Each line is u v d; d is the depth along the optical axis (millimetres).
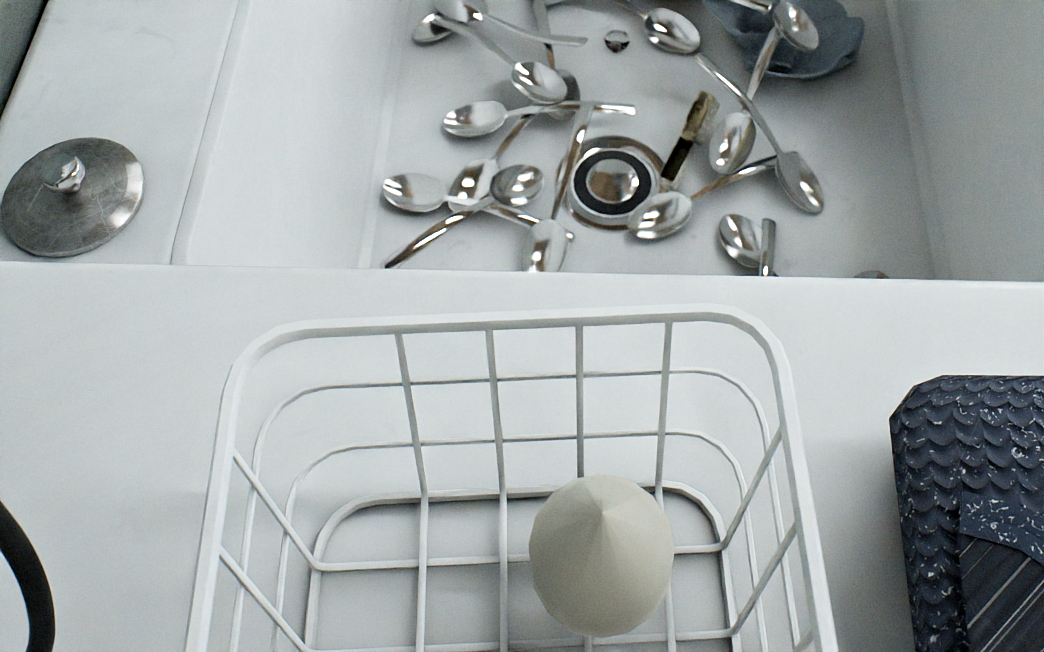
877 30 1127
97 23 717
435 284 529
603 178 1018
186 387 498
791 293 526
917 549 413
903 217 999
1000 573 401
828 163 1032
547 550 404
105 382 500
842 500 470
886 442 484
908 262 972
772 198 1010
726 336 513
